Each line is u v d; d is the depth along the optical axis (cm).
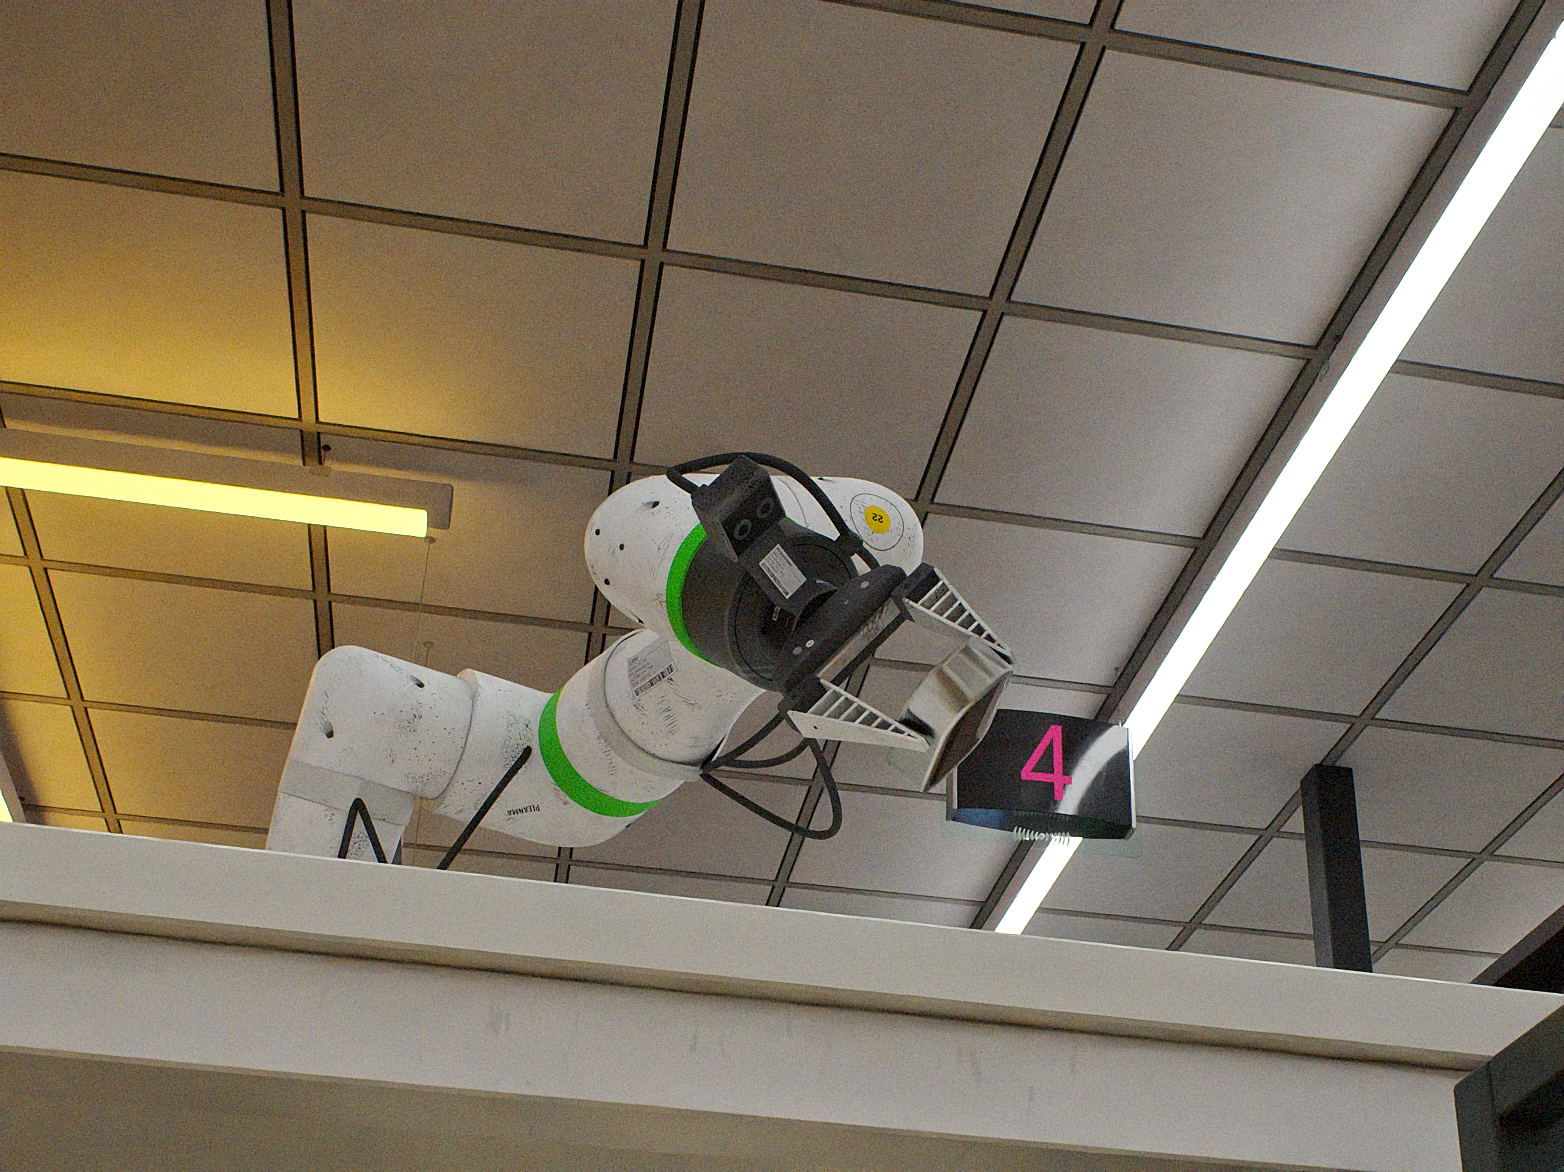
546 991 63.0
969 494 403.7
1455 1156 67.3
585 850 550.4
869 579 118.9
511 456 395.7
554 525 416.2
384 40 305.0
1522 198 328.7
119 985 60.2
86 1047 59.2
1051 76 308.6
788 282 350.8
